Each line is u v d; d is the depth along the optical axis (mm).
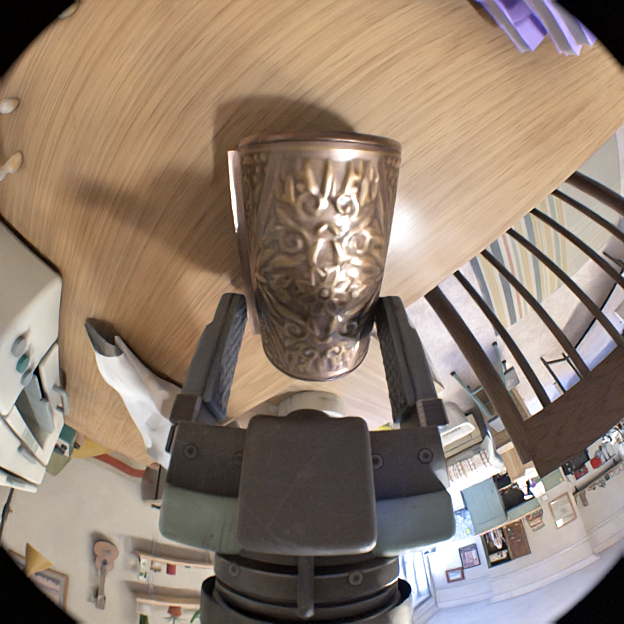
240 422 541
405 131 100
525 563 1534
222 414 86
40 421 185
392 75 81
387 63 77
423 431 62
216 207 120
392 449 59
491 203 124
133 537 948
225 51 69
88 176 93
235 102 87
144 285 144
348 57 76
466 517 2922
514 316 1241
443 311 369
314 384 457
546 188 114
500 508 2207
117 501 1052
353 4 56
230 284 150
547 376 1893
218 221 124
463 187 118
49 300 113
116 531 890
